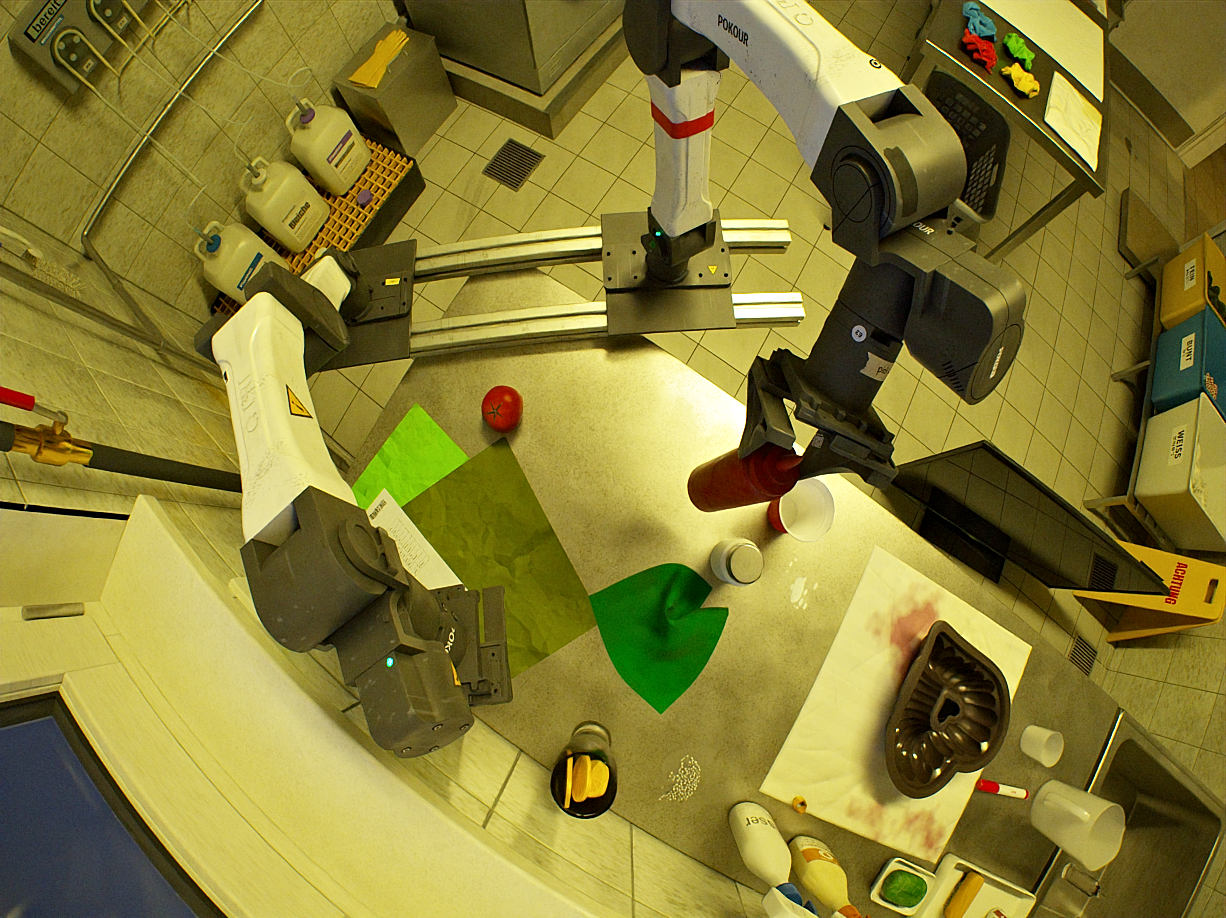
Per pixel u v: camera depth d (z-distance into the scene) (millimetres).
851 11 1962
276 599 229
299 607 231
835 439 304
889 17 1966
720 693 671
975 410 1654
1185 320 1299
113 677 342
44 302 576
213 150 1239
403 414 729
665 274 673
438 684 275
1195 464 1197
